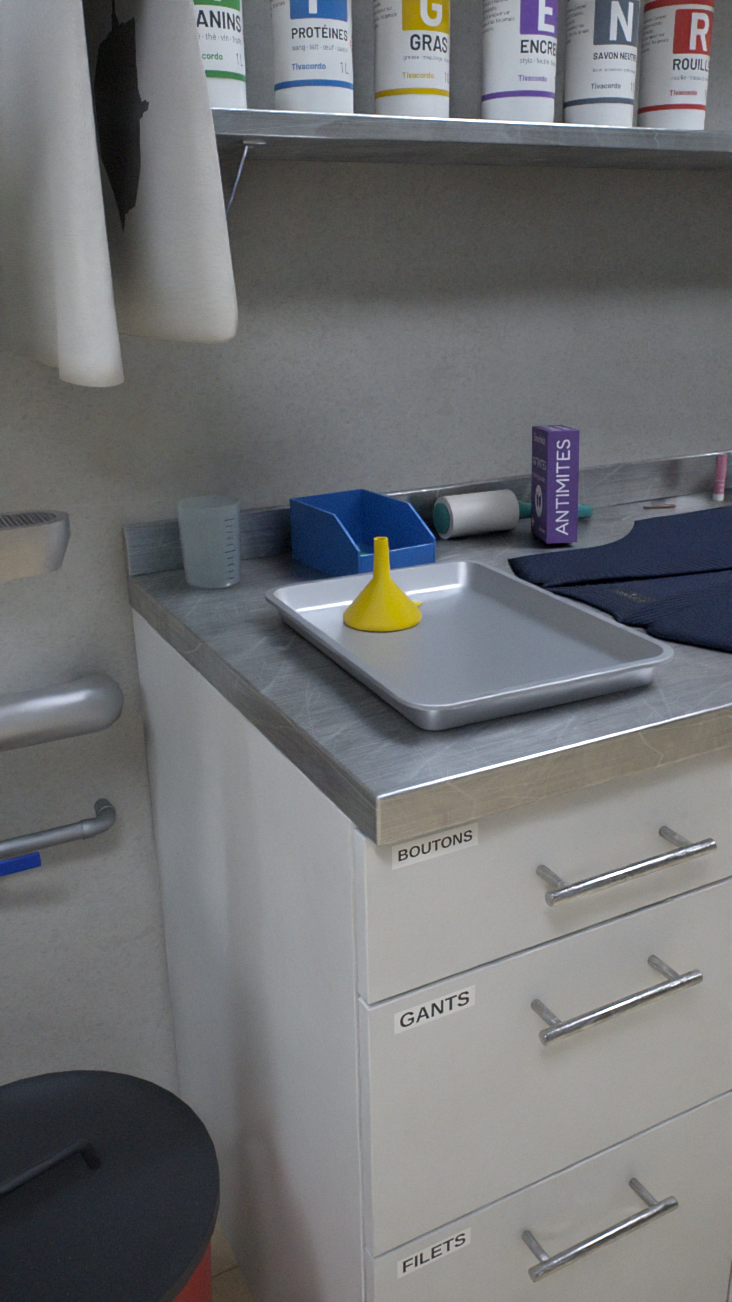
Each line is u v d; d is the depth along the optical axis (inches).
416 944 32.07
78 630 49.78
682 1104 41.02
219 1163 53.95
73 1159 40.57
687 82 50.36
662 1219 42.77
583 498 60.41
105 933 55.31
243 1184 50.03
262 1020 42.24
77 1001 55.75
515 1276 39.36
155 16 26.31
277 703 34.73
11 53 29.53
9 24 29.05
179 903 51.86
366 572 46.82
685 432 63.39
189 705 43.85
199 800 45.06
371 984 31.71
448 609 43.41
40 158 28.98
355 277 50.90
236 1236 53.34
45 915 53.41
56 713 47.21
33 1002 54.57
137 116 28.98
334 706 34.40
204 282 27.47
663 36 49.96
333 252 50.02
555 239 55.34
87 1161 39.83
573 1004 36.27
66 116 24.58
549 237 55.14
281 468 52.08
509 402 57.03
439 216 51.96
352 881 31.21
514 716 33.36
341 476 53.72
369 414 53.40
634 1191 41.28
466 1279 38.06
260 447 51.25
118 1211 38.30
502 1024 34.91
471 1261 37.88
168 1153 40.75
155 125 27.58
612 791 34.02
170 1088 60.26
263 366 50.10
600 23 47.21
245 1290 52.78
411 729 32.58
